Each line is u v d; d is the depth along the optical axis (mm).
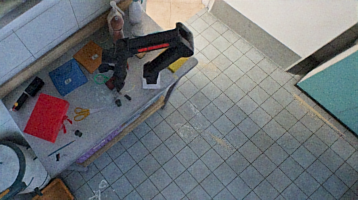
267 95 1988
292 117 1909
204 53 2170
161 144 1940
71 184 1904
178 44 773
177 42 765
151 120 2014
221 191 1782
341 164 1763
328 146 1813
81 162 1748
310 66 2034
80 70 1214
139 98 1161
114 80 1028
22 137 1827
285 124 1897
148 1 2422
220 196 1772
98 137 1117
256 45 2098
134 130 2000
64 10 1060
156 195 1818
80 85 1196
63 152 1109
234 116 1957
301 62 2054
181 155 1897
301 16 1618
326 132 1847
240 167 1824
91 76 1225
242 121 1937
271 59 2067
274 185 1761
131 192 1842
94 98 1183
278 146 1847
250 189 1767
